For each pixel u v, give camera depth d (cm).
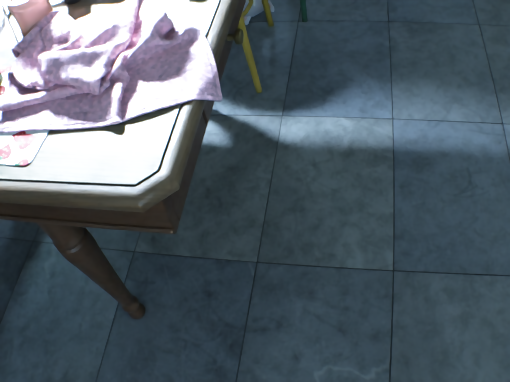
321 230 148.7
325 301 135.0
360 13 210.8
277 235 149.8
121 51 85.0
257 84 184.9
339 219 150.1
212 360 129.2
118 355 133.2
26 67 89.4
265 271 143.1
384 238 144.0
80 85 80.3
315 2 220.1
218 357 129.5
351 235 146.2
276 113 180.2
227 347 130.9
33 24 95.5
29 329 141.3
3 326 142.9
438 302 129.7
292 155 167.4
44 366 133.5
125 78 81.7
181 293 142.5
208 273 145.3
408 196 151.4
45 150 76.9
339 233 147.2
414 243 141.5
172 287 144.1
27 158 76.3
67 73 81.1
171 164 71.1
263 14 219.5
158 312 139.8
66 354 135.1
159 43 84.2
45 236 161.7
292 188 159.4
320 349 127.0
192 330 135.1
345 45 198.5
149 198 69.0
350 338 127.6
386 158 161.3
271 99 184.9
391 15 207.3
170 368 129.2
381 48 194.7
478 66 181.7
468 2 207.3
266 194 159.5
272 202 157.2
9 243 162.1
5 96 86.0
